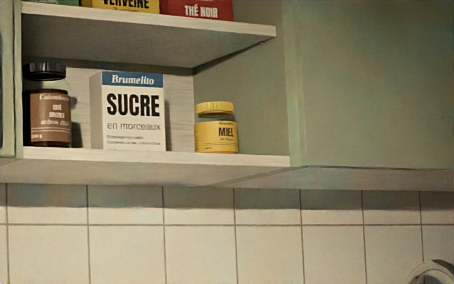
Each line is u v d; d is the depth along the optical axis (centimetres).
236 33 204.0
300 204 239.4
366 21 213.3
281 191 237.6
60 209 212.9
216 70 223.8
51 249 210.9
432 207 256.9
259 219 234.0
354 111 209.0
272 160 200.9
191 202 226.8
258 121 211.3
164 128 205.8
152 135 204.6
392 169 213.8
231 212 231.0
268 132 208.5
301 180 224.3
